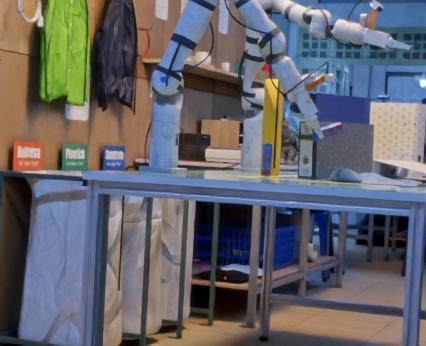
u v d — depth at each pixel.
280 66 3.158
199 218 5.811
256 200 2.624
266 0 3.777
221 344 4.286
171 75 3.084
